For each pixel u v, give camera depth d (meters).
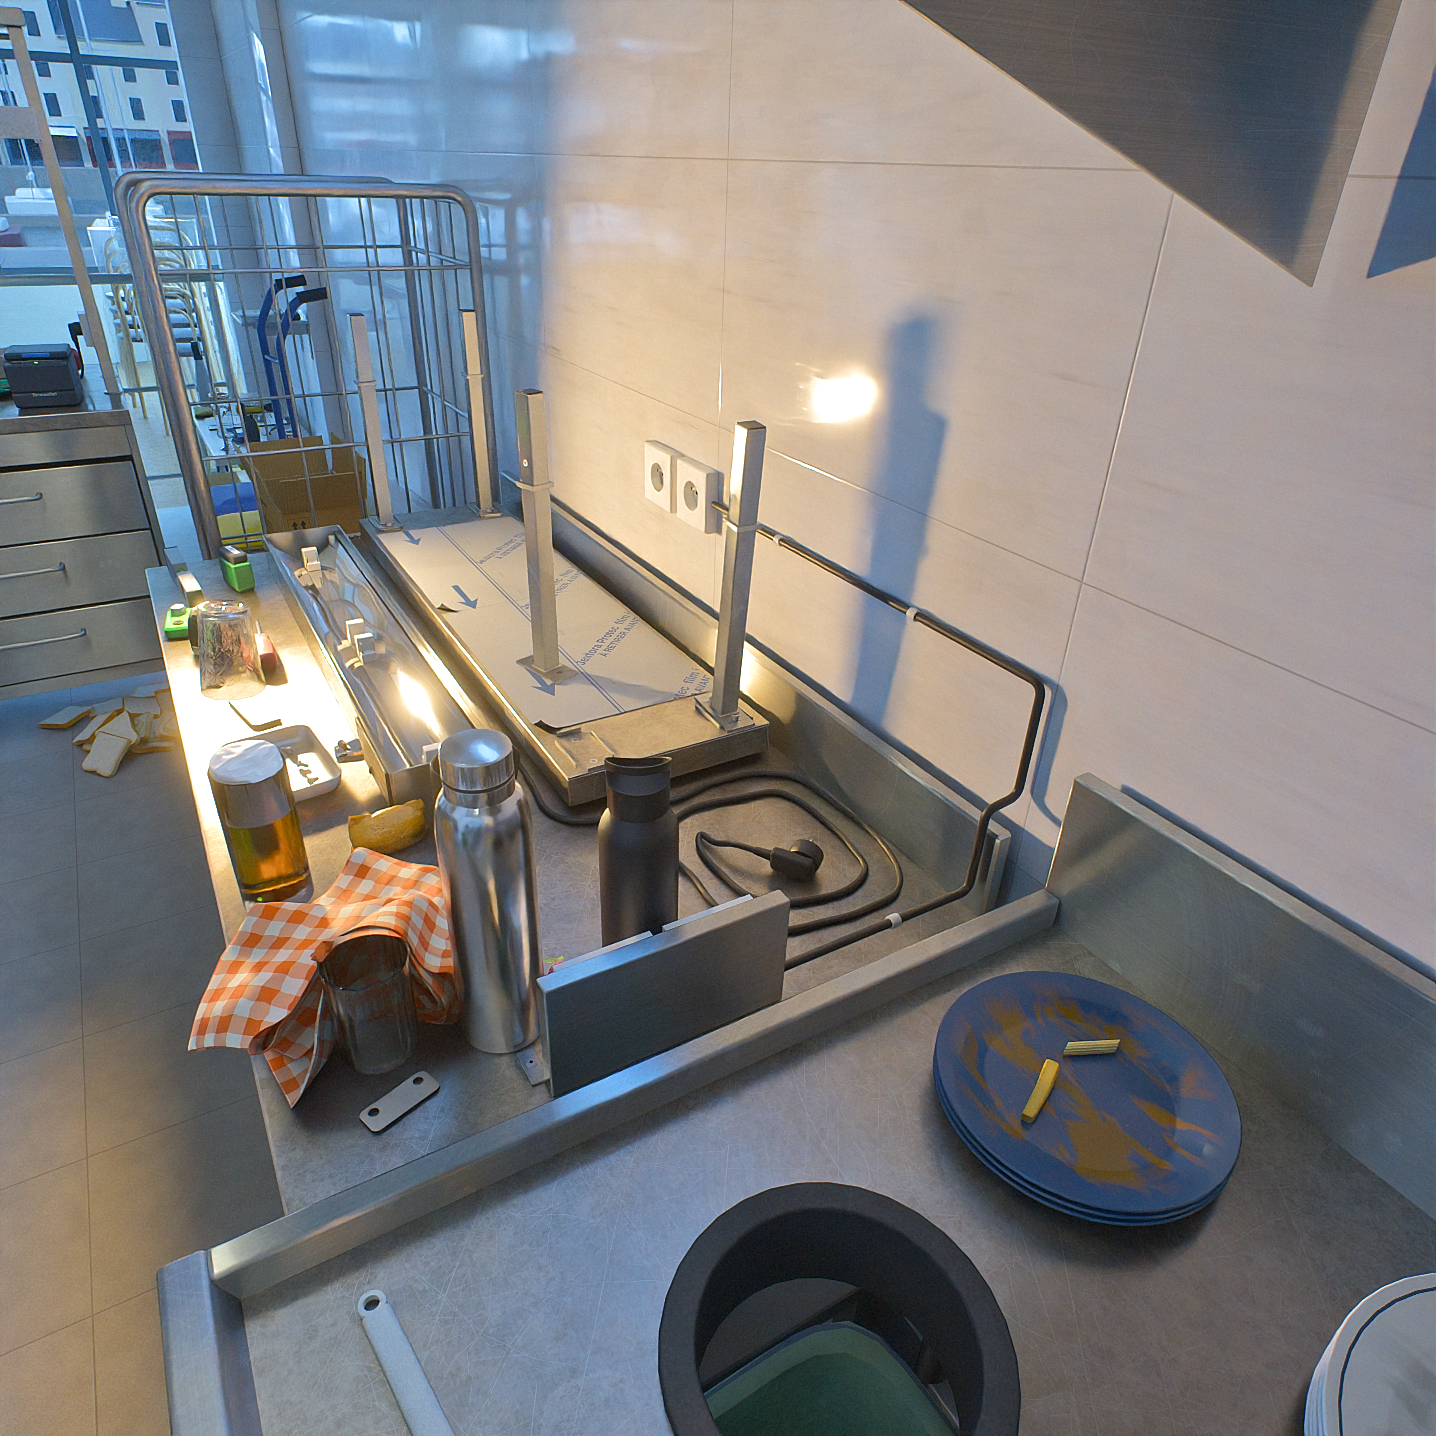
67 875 2.277
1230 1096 0.687
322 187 1.611
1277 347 0.634
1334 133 0.544
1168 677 0.763
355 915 0.894
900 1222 0.624
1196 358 0.683
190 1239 1.528
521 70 1.518
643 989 0.763
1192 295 0.675
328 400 3.393
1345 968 0.659
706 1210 0.635
